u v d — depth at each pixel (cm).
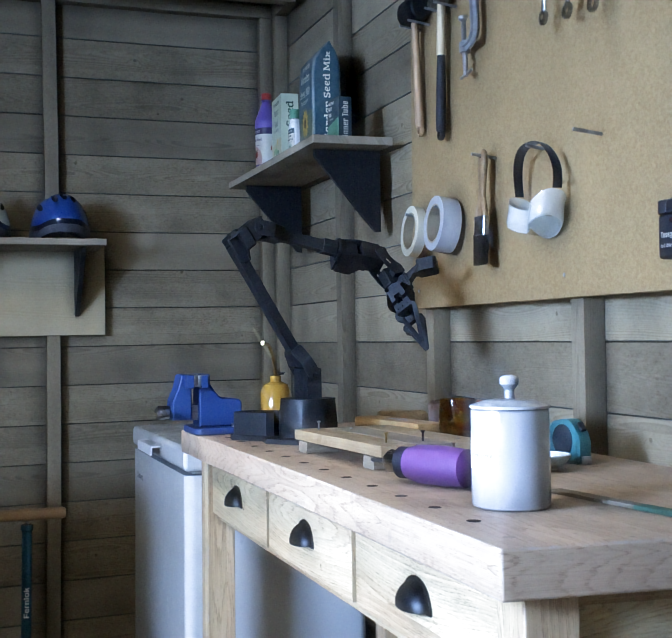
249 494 250.6
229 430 277.2
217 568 286.8
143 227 428.3
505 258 253.1
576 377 228.8
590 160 220.0
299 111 354.4
